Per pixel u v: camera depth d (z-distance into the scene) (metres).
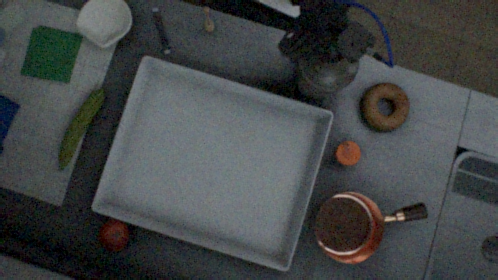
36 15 0.997
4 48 0.988
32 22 0.995
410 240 0.945
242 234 0.941
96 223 0.946
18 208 0.948
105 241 0.884
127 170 0.955
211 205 0.948
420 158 0.965
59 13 0.998
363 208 0.950
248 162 0.958
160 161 0.958
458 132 0.972
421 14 1.940
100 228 0.897
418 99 0.980
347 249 0.940
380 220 0.898
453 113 0.977
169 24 0.997
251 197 0.950
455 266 1.124
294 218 0.943
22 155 0.961
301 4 0.675
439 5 1.946
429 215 0.951
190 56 0.988
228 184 0.953
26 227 0.944
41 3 1.000
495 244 1.131
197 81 0.977
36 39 0.986
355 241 0.942
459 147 0.977
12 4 0.982
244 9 1.604
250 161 0.959
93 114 0.952
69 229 0.944
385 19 1.936
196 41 0.992
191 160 0.958
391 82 0.984
